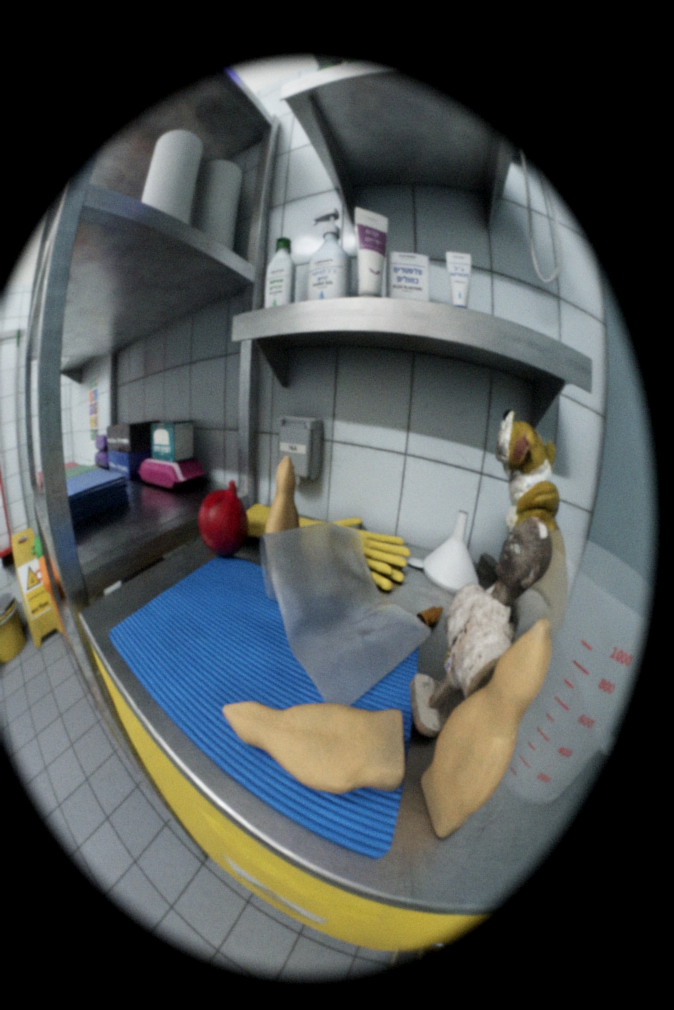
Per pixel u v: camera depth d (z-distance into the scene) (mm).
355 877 80
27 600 902
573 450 274
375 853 89
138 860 408
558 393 211
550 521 185
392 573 350
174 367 645
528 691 65
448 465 401
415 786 124
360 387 441
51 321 139
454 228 283
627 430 143
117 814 510
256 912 392
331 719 135
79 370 1049
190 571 327
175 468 545
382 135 200
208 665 199
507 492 357
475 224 261
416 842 92
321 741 123
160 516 422
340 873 83
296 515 309
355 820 107
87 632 195
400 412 420
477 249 277
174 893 367
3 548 833
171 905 326
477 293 303
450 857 78
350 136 216
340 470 495
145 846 465
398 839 96
